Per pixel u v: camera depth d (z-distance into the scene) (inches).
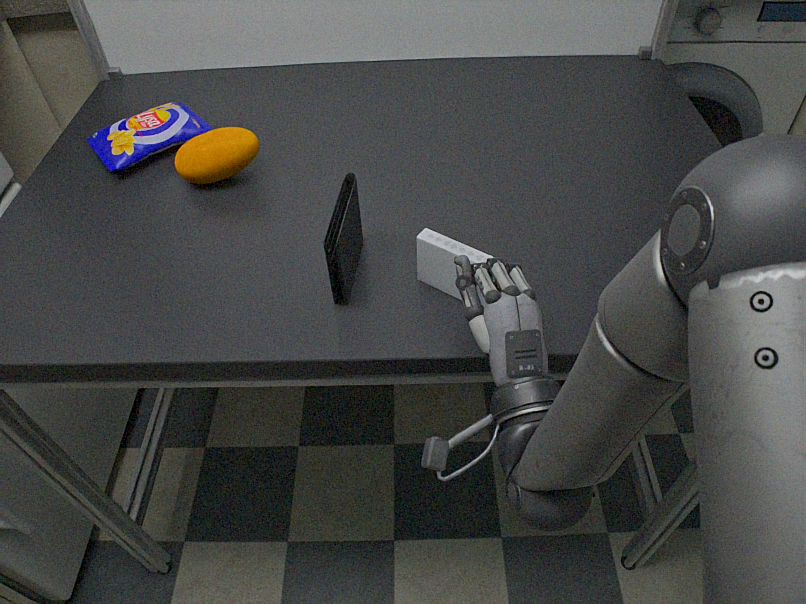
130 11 37.95
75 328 24.69
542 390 18.57
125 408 54.15
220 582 45.83
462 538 47.58
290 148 33.48
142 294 25.93
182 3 37.63
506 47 39.94
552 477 16.12
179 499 50.82
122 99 38.74
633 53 40.08
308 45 39.90
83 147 34.77
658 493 40.79
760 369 7.99
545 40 39.52
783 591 7.13
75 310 25.42
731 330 8.43
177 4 37.67
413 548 47.20
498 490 50.31
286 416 56.33
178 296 25.75
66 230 29.32
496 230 27.87
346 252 23.95
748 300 8.28
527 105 35.76
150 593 45.34
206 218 29.43
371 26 38.91
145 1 37.48
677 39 45.75
